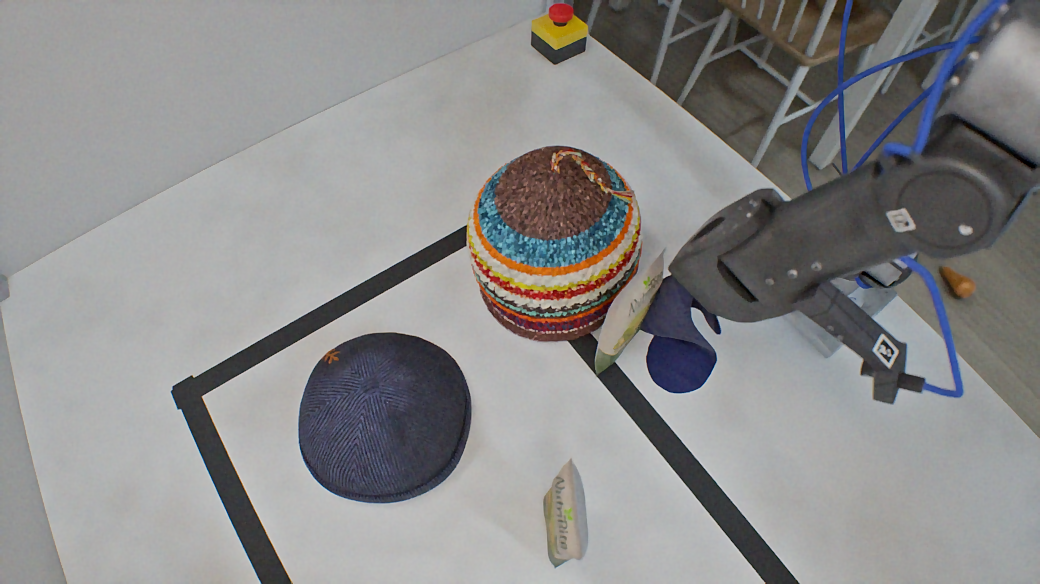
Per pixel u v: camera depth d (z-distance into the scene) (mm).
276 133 889
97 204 785
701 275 460
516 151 847
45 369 693
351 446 535
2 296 744
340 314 719
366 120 894
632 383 659
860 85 1539
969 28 236
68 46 605
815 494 583
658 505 589
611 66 939
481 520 589
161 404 665
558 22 908
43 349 708
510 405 652
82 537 584
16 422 641
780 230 382
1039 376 1425
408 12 859
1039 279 1587
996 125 238
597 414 642
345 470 543
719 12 2290
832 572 541
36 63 595
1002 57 219
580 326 672
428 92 921
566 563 564
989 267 1618
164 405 665
